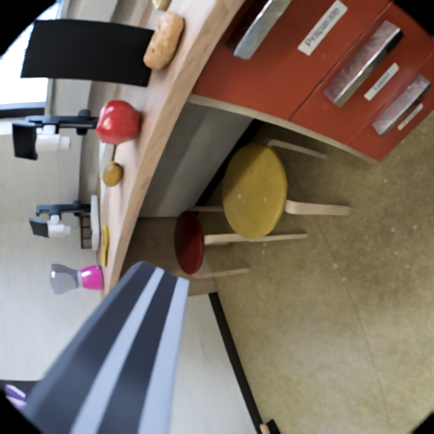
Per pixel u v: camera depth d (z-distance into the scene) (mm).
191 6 228
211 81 308
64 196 1104
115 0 438
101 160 632
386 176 702
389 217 701
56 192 1121
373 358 708
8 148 746
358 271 804
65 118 619
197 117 1059
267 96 359
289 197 1088
